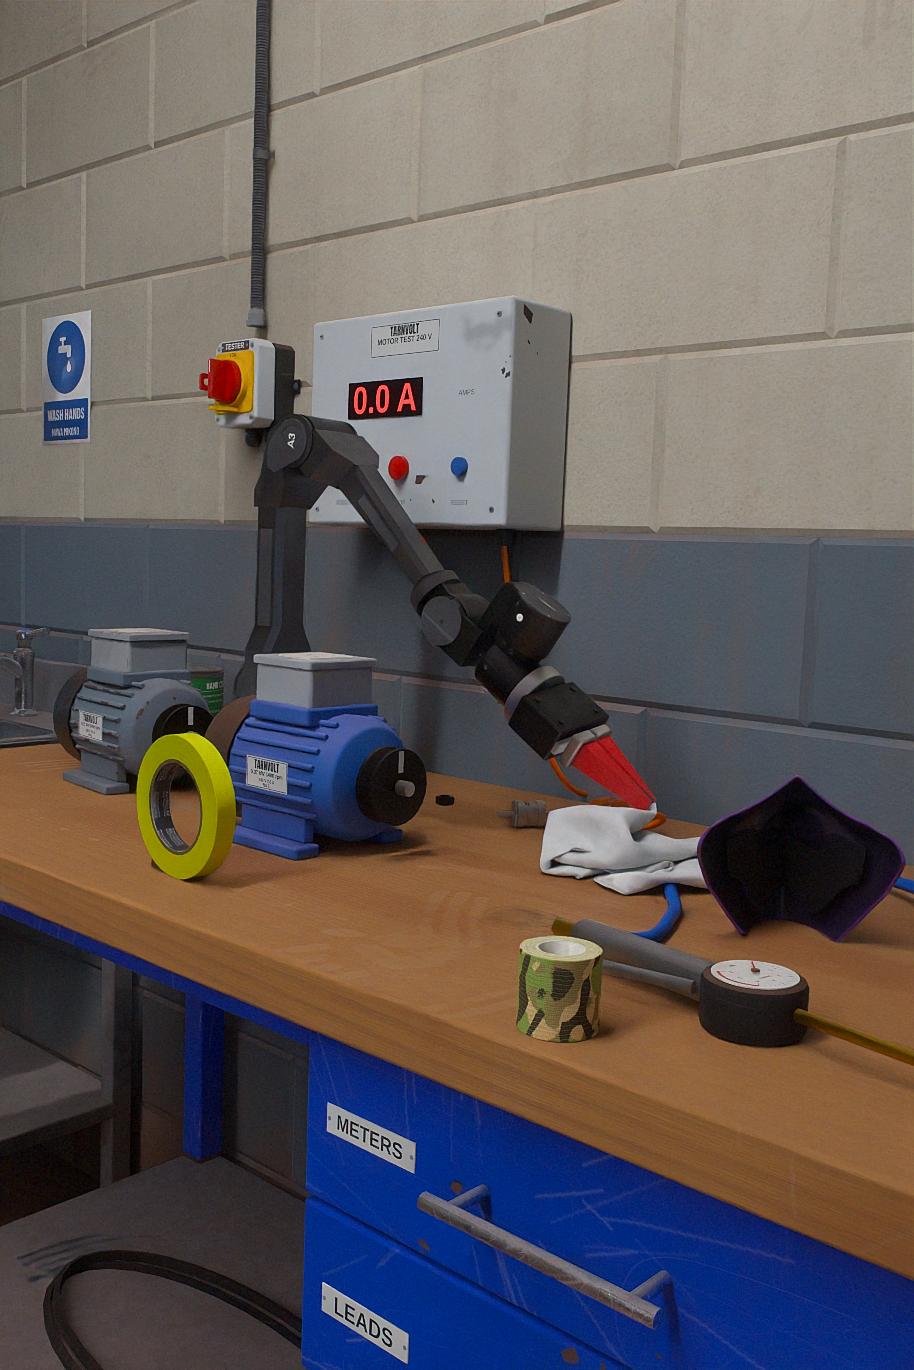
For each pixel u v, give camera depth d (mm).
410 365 1538
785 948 963
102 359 2176
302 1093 1920
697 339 1398
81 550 2251
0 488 2428
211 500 1994
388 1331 903
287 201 1837
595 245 1481
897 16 1231
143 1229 1784
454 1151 852
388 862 1183
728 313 1371
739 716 1390
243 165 1899
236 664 1971
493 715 1624
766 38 1324
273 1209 1852
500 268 1579
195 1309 1602
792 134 1310
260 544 1440
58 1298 1575
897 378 1249
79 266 2209
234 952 932
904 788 1266
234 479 1952
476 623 1285
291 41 1813
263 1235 1781
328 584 1822
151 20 2040
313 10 1779
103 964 2157
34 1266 1683
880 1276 652
